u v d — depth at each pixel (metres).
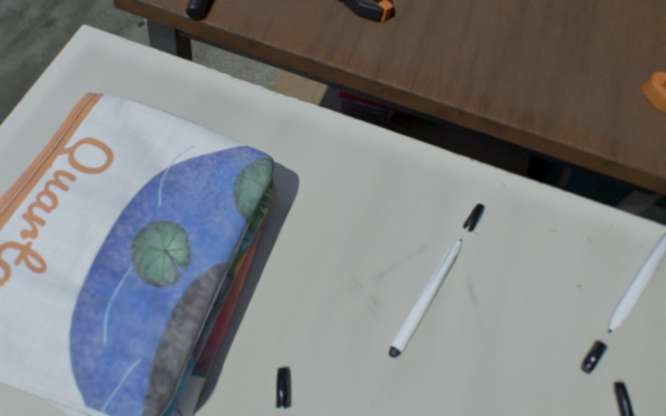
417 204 0.485
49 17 1.603
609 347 0.430
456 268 0.456
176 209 0.402
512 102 0.549
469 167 0.508
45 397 0.341
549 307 0.444
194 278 0.376
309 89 1.265
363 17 0.595
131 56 0.552
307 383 0.404
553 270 0.460
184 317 0.365
